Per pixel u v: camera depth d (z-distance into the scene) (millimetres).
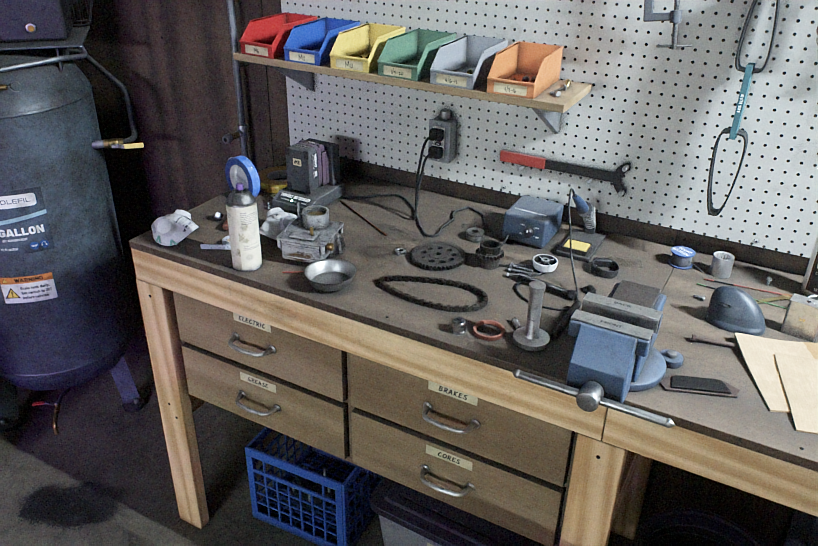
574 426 1354
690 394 1288
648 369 1311
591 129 1744
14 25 2062
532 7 1693
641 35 1603
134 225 2805
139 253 1785
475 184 1963
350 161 2169
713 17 1520
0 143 2035
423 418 1569
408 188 2085
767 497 1218
